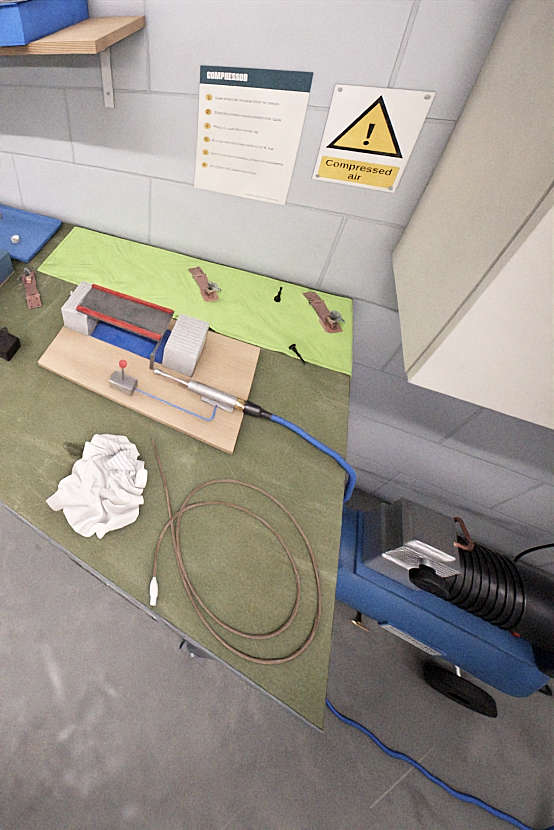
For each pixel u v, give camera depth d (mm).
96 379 752
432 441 836
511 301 350
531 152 328
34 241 1178
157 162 910
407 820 590
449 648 648
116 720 804
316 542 462
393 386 827
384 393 853
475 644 624
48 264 1086
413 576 609
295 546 465
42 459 650
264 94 673
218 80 712
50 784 732
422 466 896
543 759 601
